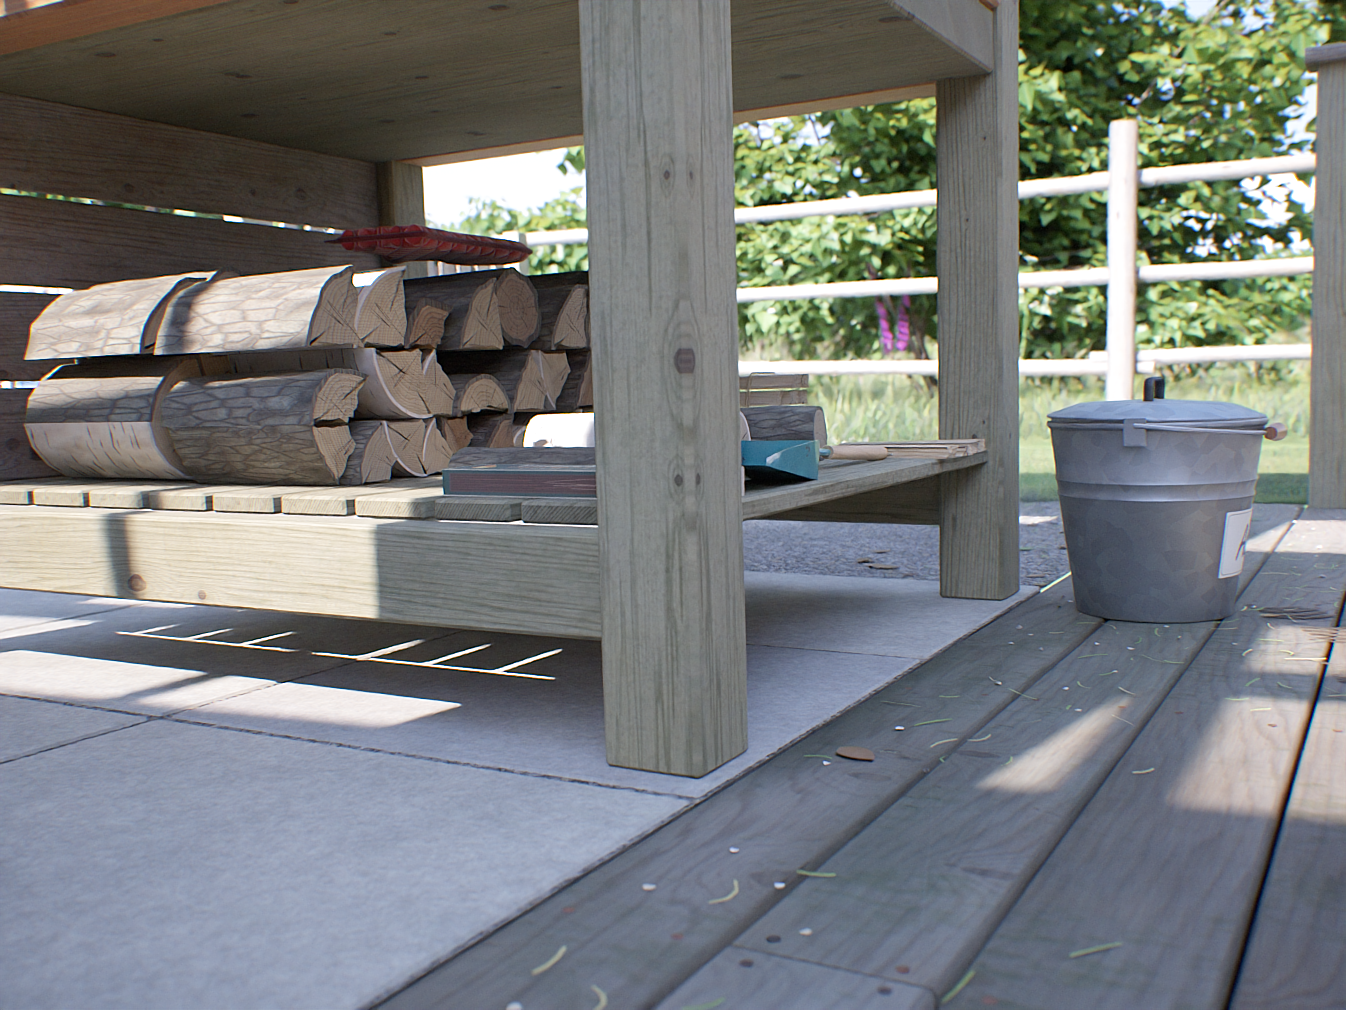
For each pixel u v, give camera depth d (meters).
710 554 1.008
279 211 2.024
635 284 0.985
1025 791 0.961
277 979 0.685
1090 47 7.546
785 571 2.092
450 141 2.032
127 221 1.787
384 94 1.698
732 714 1.047
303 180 2.066
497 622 1.110
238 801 0.986
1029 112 6.872
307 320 1.341
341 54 1.492
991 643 1.485
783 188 7.182
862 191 7.356
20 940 0.746
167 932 0.750
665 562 0.997
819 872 0.815
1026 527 2.587
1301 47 6.929
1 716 1.276
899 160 7.860
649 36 0.958
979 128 1.697
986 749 1.070
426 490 1.296
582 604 1.064
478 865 0.838
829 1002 0.645
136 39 1.408
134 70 1.541
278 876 0.830
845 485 1.299
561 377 1.750
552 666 1.424
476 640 1.584
